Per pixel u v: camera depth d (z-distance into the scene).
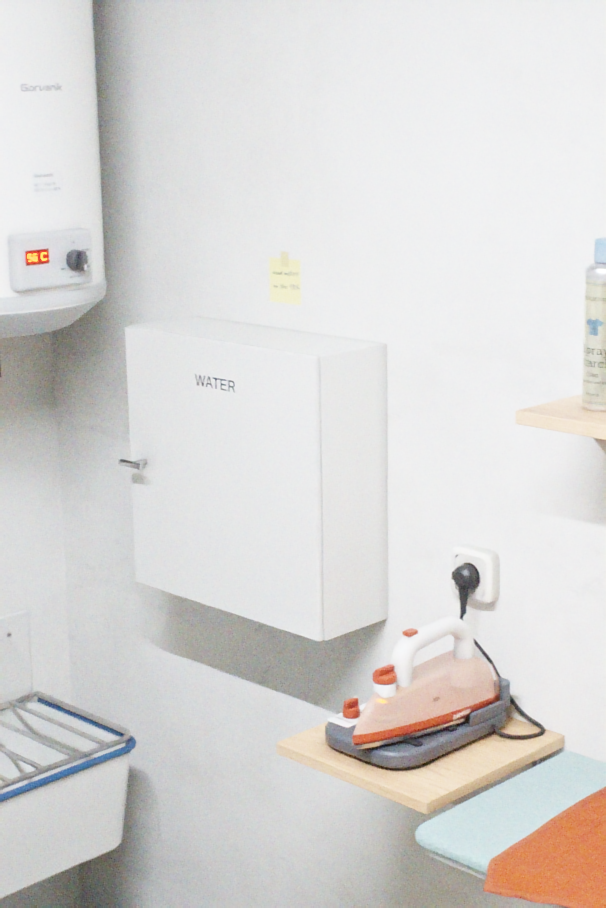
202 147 2.834
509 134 2.370
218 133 2.799
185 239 2.907
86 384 3.185
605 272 2.131
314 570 2.579
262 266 2.780
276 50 2.669
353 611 2.647
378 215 2.575
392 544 2.677
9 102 2.565
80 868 3.494
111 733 3.145
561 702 2.485
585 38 2.253
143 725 3.247
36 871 2.979
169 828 3.245
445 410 2.546
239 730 3.039
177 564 2.820
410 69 2.479
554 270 2.355
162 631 3.151
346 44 2.560
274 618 2.666
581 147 2.287
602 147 2.263
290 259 2.728
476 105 2.403
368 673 2.770
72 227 2.683
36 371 3.221
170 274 2.952
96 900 3.471
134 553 2.901
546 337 2.385
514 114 2.358
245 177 2.771
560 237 2.338
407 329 2.573
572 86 2.280
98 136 2.784
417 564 2.646
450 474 2.562
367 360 2.580
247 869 3.093
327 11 2.576
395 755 2.356
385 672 2.376
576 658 2.450
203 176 2.845
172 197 2.912
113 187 3.023
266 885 3.061
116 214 3.030
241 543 2.691
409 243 2.539
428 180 2.491
